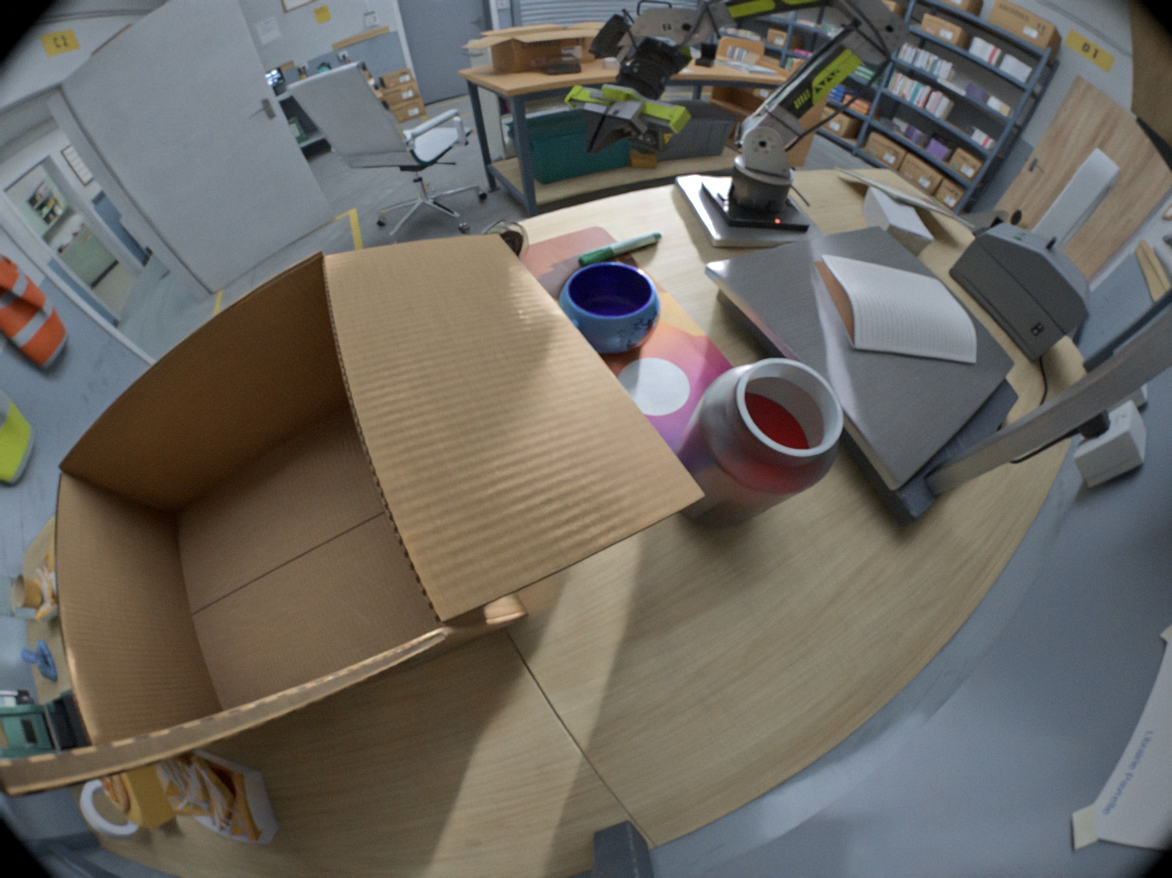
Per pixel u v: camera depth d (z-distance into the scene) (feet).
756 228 1.687
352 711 0.870
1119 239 3.015
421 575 0.480
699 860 0.581
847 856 0.328
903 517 1.051
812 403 0.836
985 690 0.517
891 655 0.936
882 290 1.201
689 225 1.755
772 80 4.290
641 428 0.745
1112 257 3.507
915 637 0.952
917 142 6.614
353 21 5.656
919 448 1.026
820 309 1.258
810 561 1.086
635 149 6.399
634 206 1.824
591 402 0.745
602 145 1.346
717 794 0.783
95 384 2.421
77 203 3.412
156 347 5.480
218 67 2.295
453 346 0.725
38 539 0.898
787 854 0.418
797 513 1.152
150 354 5.404
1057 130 2.891
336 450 1.212
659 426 1.276
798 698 0.906
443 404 0.644
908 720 0.719
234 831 0.462
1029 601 0.650
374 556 1.064
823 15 6.024
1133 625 0.240
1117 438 0.569
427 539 0.511
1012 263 1.296
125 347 3.094
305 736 0.807
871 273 1.270
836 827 0.428
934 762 0.435
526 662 0.973
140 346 5.570
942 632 0.947
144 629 0.651
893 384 1.126
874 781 0.504
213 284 5.792
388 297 0.752
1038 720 0.306
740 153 6.600
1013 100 3.550
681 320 1.469
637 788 0.804
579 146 5.232
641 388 1.336
